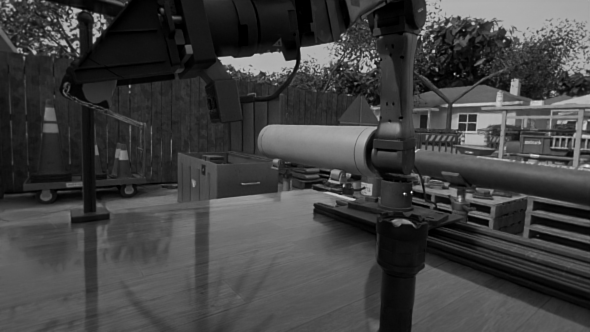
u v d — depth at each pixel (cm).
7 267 40.2
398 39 55.4
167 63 28.0
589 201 99.9
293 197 87.7
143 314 31.4
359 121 656.7
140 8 26.7
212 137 551.2
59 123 426.2
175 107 511.0
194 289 36.5
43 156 377.9
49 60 414.2
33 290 35.0
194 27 26.4
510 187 117.8
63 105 426.9
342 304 34.5
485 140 1083.8
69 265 41.4
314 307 33.8
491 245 49.6
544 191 108.9
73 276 38.5
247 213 69.6
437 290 38.4
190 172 327.5
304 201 83.3
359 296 36.3
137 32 26.7
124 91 467.2
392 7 55.2
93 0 58.6
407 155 60.1
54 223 58.0
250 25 30.7
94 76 25.5
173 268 41.7
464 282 40.8
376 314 32.9
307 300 35.1
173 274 40.0
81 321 29.9
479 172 125.3
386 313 25.5
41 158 378.2
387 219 26.5
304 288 37.7
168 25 26.5
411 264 24.0
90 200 61.9
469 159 130.4
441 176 140.2
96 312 31.4
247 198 84.3
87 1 58.1
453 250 47.2
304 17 36.5
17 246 46.9
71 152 436.7
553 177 106.6
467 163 129.8
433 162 141.3
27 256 43.7
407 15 54.0
